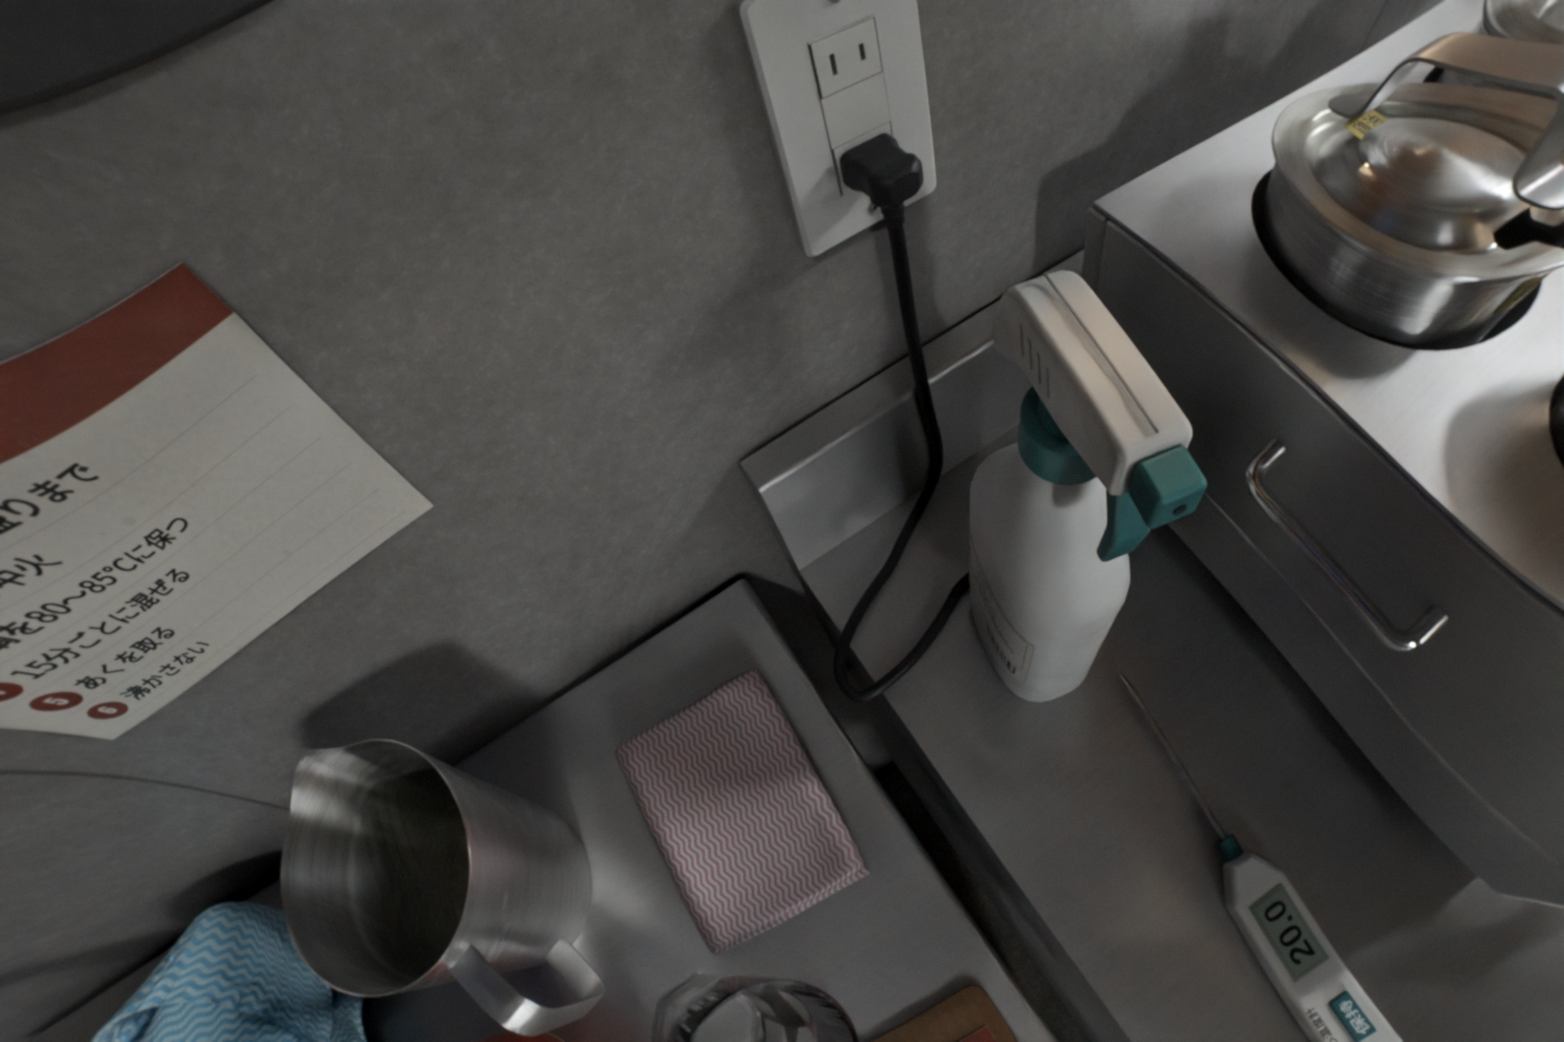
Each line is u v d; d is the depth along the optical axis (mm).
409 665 367
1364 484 252
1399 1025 284
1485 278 215
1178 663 395
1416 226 233
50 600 217
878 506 466
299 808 312
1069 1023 923
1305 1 354
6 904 318
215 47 147
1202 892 335
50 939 356
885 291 362
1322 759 349
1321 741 354
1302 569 317
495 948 300
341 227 198
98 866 332
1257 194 365
